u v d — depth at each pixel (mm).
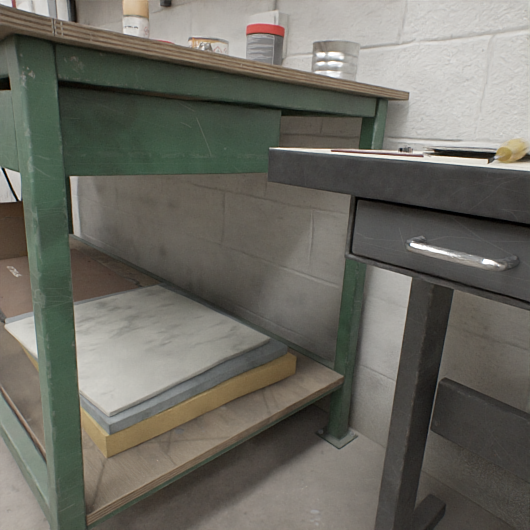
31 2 2410
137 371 944
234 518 947
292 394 1051
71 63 531
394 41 998
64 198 557
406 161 405
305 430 1238
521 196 342
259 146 823
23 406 955
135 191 1960
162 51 567
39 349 608
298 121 1231
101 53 551
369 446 1191
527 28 819
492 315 935
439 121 953
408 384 722
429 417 785
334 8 1096
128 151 653
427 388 746
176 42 1574
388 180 421
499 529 970
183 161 720
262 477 1063
